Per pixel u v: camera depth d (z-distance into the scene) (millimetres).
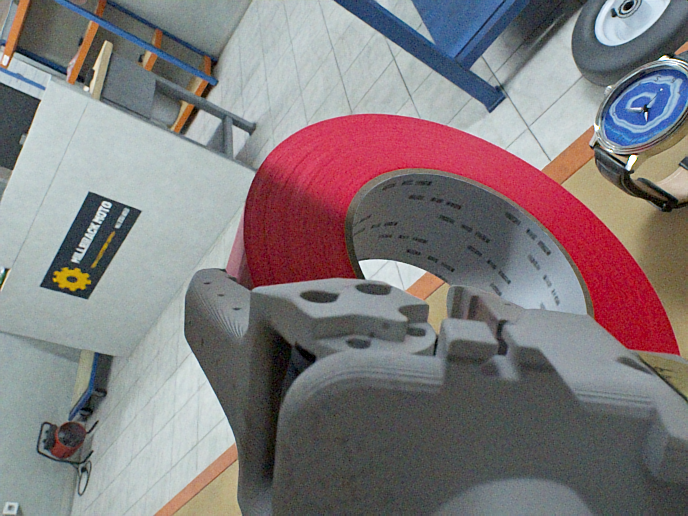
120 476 3505
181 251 3514
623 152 224
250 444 95
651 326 179
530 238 199
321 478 65
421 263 230
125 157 2956
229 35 4779
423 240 221
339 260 154
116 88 2920
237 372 98
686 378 84
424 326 81
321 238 157
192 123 4939
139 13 4554
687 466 59
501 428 63
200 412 2836
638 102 229
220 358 106
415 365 63
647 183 255
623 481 64
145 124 2831
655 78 226
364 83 2525
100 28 4598
